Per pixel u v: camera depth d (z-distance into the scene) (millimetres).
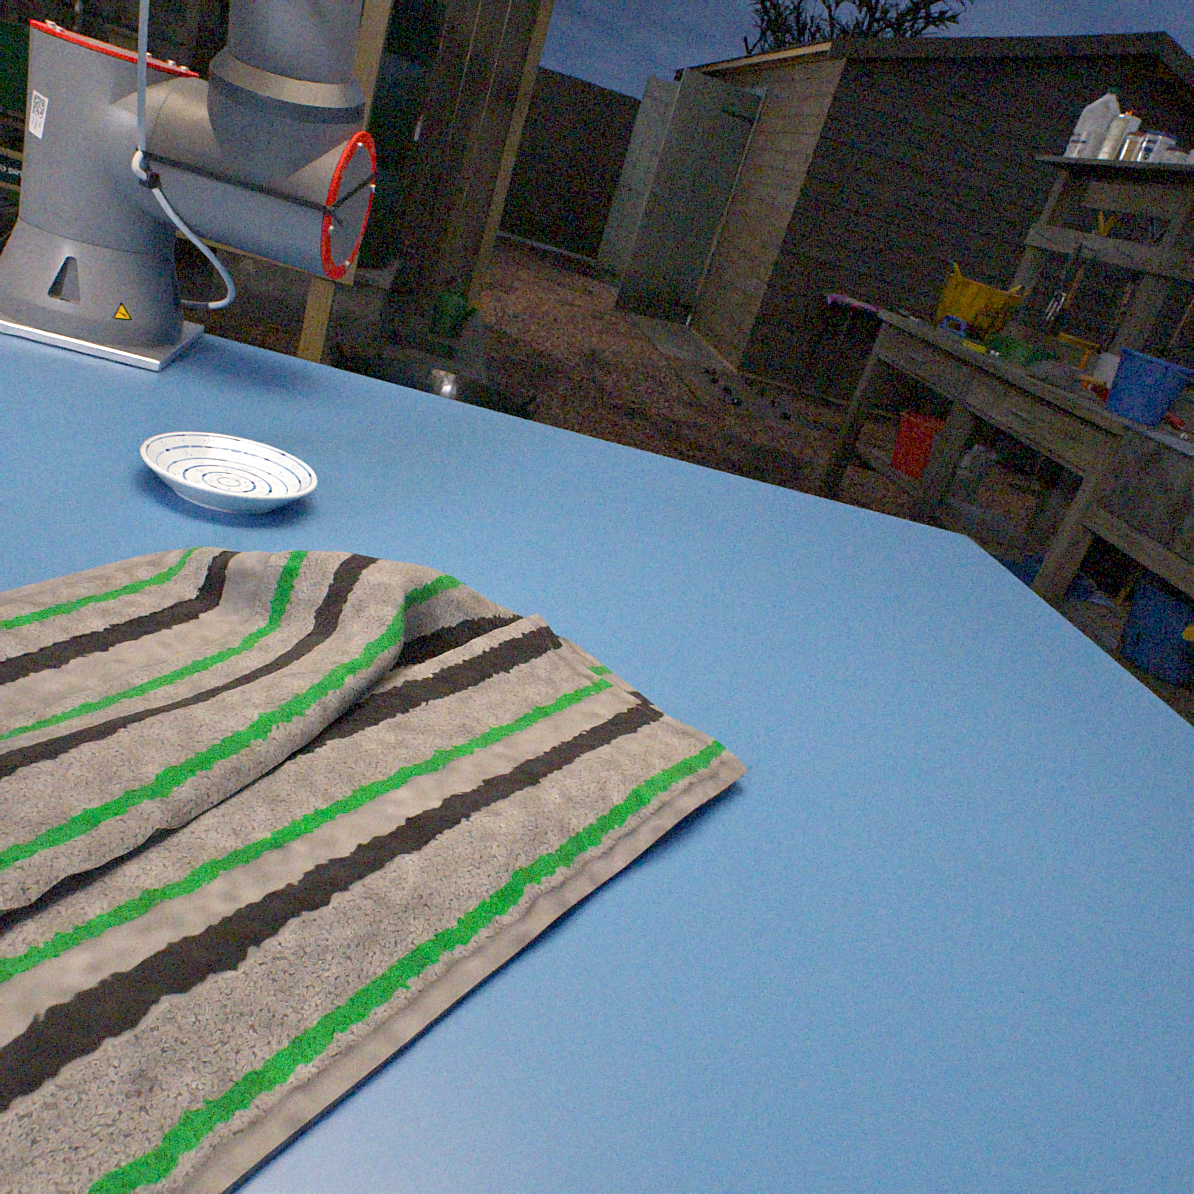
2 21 4153
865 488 5292
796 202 7149
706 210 8782
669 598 722
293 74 753
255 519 637
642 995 366
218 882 337
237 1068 286
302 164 783
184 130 782
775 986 391
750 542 901
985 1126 357
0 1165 245
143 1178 254
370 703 457
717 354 8181
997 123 7084
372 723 447
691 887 431
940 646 799
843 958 418
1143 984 464
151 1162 257
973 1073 380
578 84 11404
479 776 434
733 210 8625
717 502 988
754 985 388
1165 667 2876
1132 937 497
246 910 325
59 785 344
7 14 5136
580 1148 303
